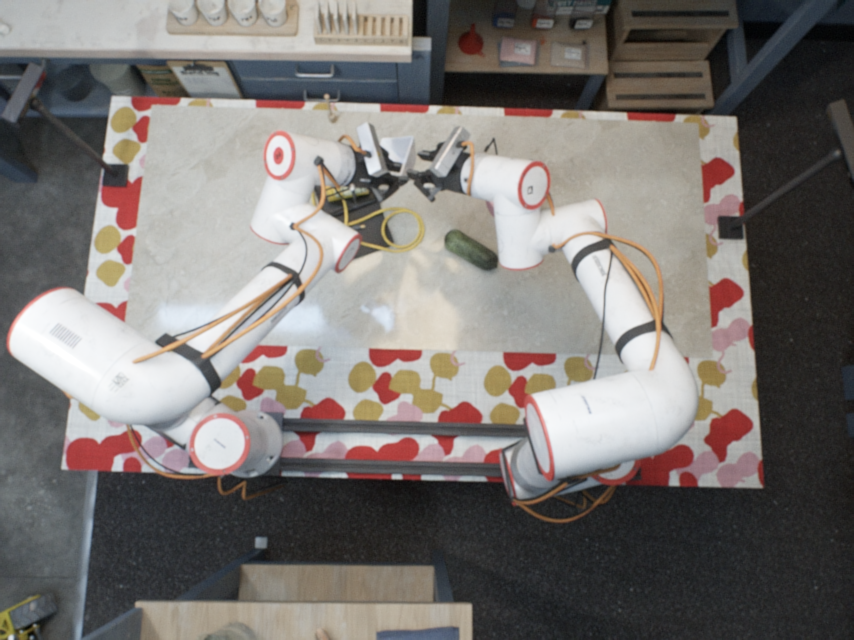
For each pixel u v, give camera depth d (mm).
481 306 1464
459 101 2472
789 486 2209
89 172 2388
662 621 2116
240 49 1503
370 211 1501
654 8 2067
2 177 2378
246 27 1497
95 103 1946
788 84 2512
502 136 1547
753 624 2118
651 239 1503
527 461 1016
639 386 780
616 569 2145
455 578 2131
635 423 760
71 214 2355
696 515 2184
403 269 1478
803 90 2508
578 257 995
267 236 1045
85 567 2114
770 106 2492
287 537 2147
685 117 1568
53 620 2082
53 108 1940
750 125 2474
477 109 1562
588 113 1565
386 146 1267
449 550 2148
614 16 2204
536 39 2127
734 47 2155
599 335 1455
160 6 1521
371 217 1498
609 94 2246
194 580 2115
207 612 1297
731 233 1498
